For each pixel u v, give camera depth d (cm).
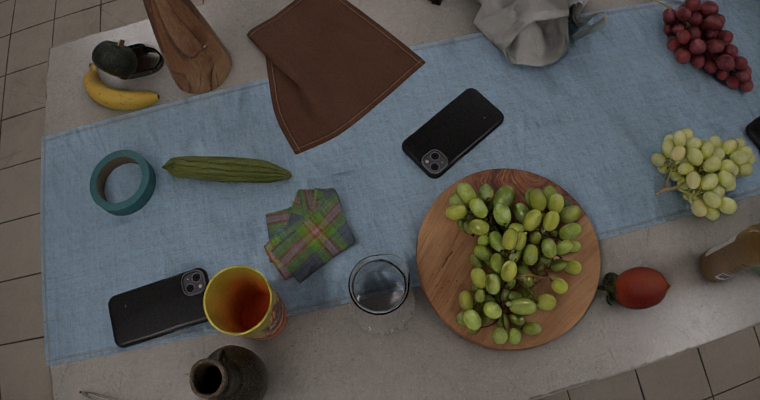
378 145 81.4
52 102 87.2
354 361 70.6
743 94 82.2
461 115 81.1
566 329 68.7
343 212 77.0
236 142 82.6
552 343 70.2
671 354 68.7
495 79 84.6
